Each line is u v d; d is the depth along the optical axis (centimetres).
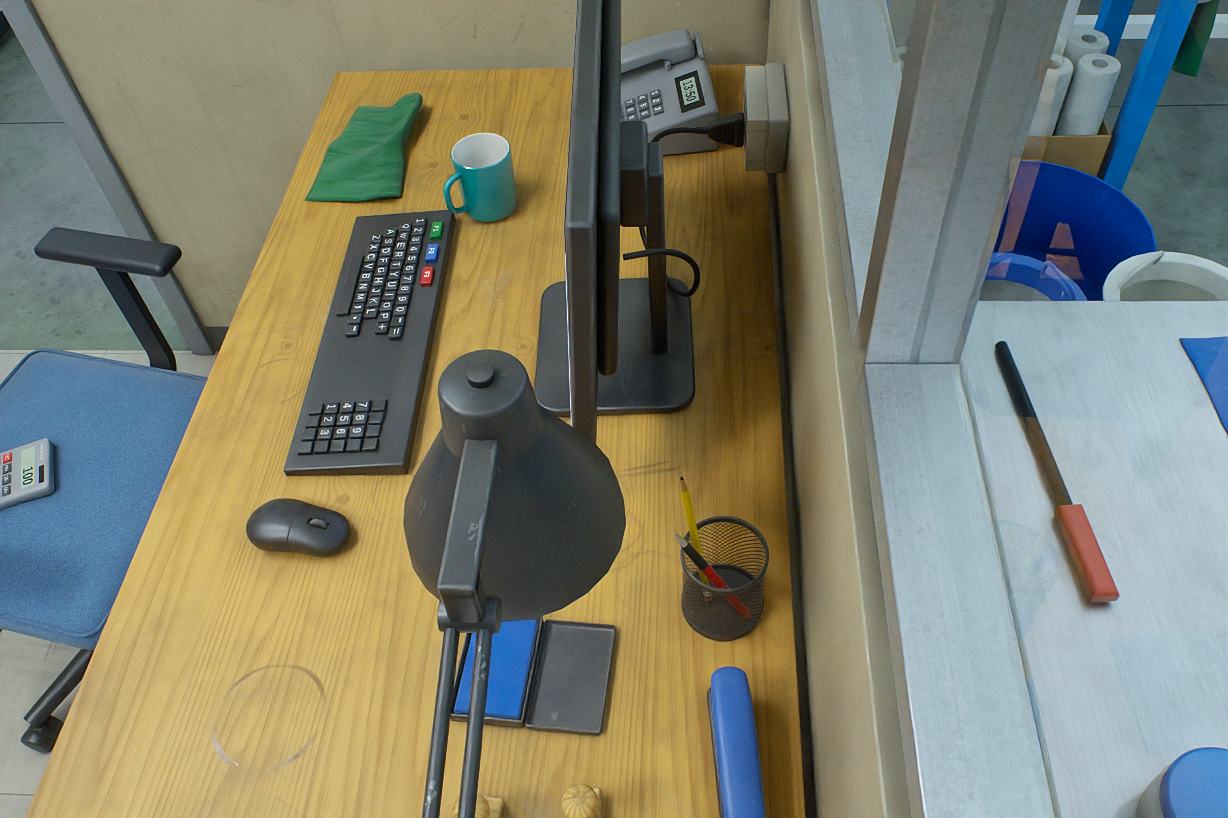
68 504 148.8
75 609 137.6
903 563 64.3
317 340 128.6
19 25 169.4
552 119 156.4
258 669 99.8
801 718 103.8
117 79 178.0
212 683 99.2
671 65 153.0
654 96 149.1
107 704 98.4
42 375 166.5
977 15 54.0
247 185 194.6
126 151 190.0
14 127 295.6
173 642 102.3
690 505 92.4
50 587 139.8
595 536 64.1
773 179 149.6
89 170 280.0
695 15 162.6
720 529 107.2
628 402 117.4
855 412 76.8
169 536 110.6
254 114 182.0
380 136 155.2
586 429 94.0
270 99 179.4
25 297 247.8
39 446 153.1
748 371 121.1
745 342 124.2
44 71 176.0
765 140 125.5
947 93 57.7
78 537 145.0
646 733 93.5
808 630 97.9
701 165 147.0
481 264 136.0
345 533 107.5
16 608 138.7
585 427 93.8
